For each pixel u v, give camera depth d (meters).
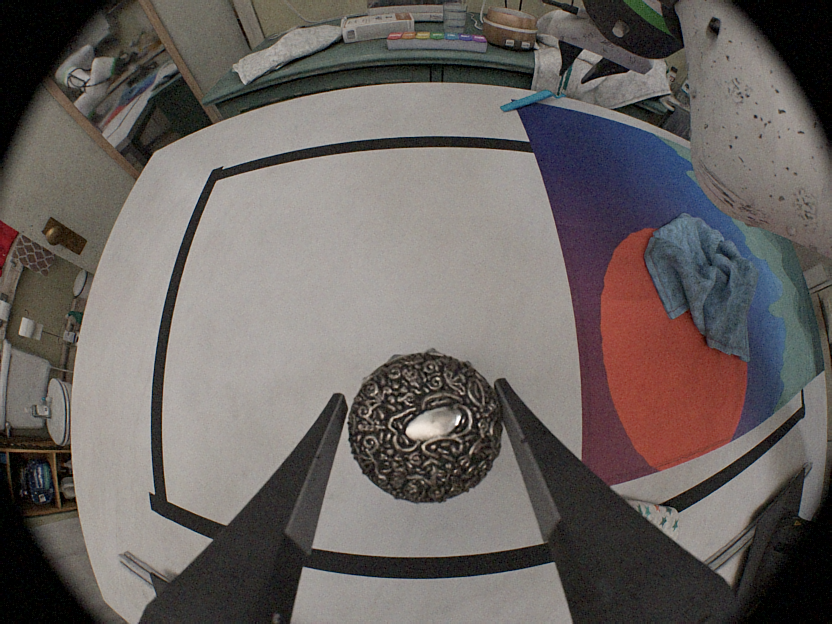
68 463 0.599
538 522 0.052
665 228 0.243
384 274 0.244
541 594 0.151
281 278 0.246
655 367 0.209
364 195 0.272
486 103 0.328
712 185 0.061
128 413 0.202
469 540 0.175
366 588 0.160
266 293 0.242
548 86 0.370
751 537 0.105
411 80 0.407
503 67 0.352
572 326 0.225
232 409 0.209
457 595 0.157
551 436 0.067
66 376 0.815
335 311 0.234
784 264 0.249
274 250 0.256
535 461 0.060
